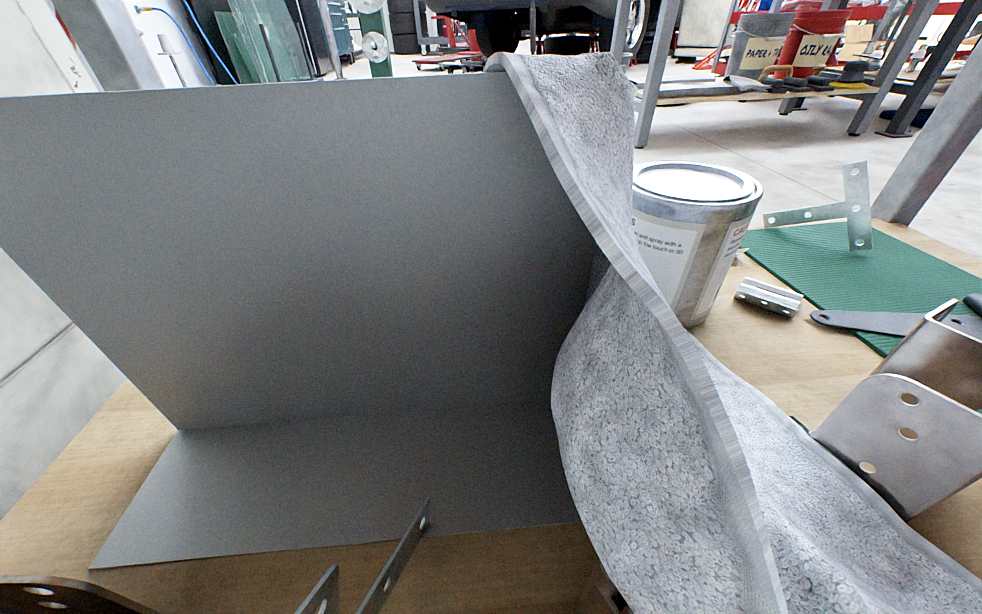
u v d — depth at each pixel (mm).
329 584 124
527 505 226
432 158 169
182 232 182
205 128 154
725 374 296
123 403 302
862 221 418
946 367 215
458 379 266
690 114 2212
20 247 180
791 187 1286
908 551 197
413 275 208
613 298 144
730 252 300
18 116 147
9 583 128
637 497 108
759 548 82
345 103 153
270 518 225
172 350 229
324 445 263
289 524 222
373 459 253
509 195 183
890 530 202
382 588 168
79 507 237
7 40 390
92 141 154
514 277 214
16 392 376
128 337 220
